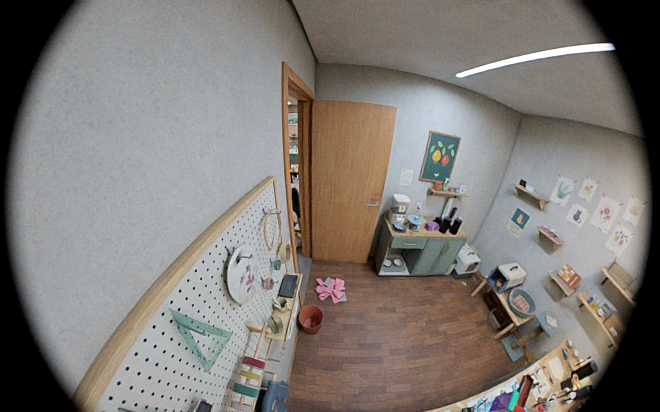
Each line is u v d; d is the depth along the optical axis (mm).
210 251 289
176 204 222
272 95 559
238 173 419
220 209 352
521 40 277
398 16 492
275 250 701
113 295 95
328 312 1605
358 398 833
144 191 158
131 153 130
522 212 1294
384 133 1448
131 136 125
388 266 2080
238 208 389
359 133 1471
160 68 134
